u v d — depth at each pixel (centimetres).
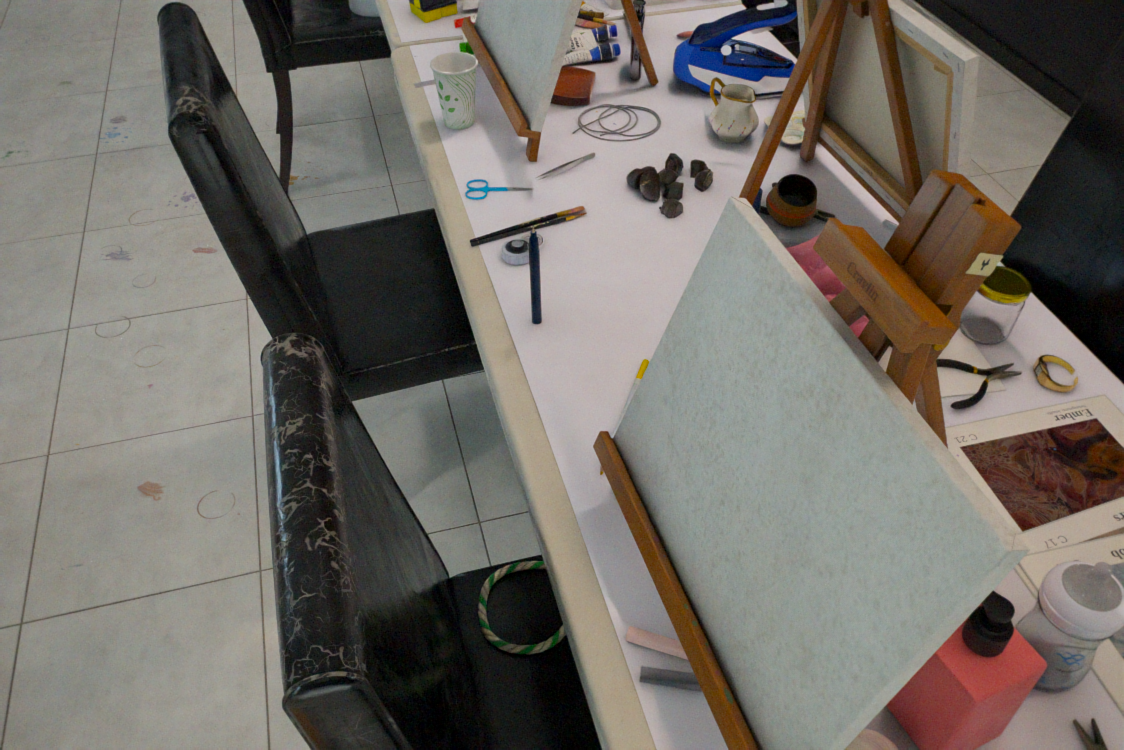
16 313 245.9
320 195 284.9
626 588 97.1
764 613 77.7
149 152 303.5
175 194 285.8
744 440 81.2
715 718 80.2
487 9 171.6
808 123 147.9
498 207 147.4
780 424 77.0
